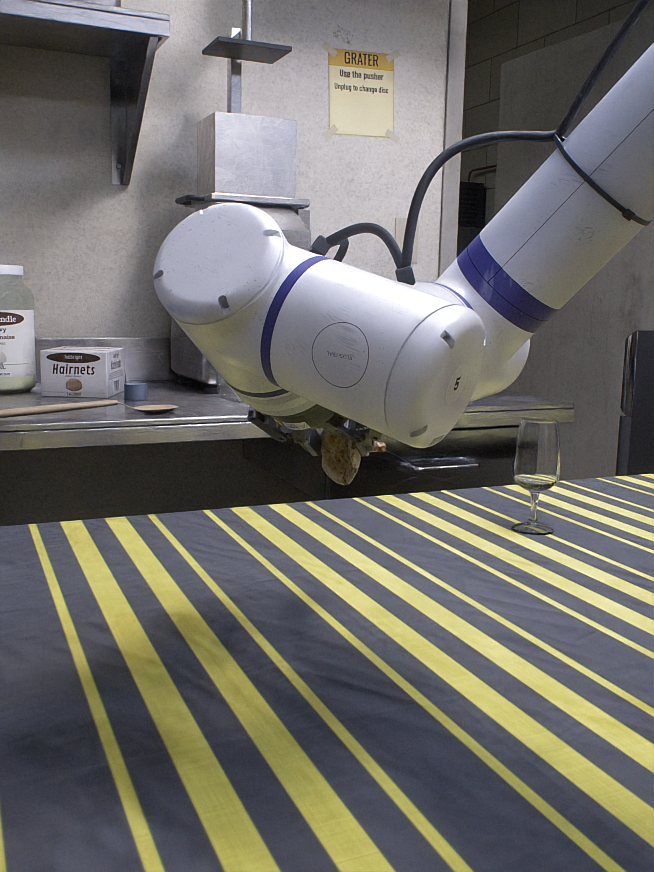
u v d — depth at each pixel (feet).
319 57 6.872
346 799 1.829
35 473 6.477
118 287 6.514
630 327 9.628
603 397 10.055
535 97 10.857
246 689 2.322
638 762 2.002
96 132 6.282
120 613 2.840
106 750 2.000
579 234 2.018
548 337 10.862
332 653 2.565
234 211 2.028
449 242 7.562
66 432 4.537
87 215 6.345
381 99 7.135
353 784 1.885
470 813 1.790
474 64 14.037
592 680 2.424
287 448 5.881
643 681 2.425
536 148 10.888
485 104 13.808
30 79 6.052
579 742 2.085
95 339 6.402
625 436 6.773
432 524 4.024
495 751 2.035
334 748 2.032
